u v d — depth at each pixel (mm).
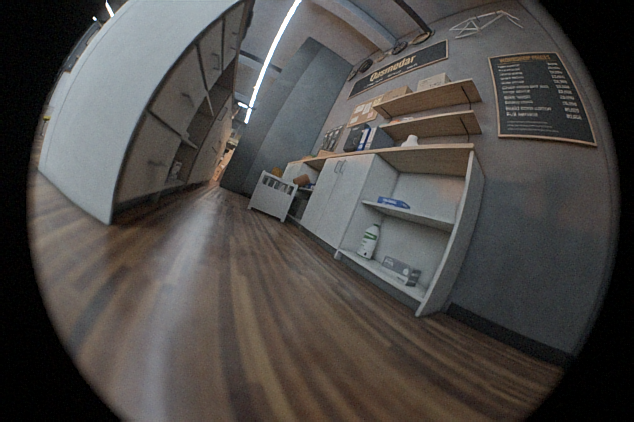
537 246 464
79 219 170
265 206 2066
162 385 80
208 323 261
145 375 74
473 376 229
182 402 76
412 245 1185
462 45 1119
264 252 856
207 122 1148
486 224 788
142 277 245
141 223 430
